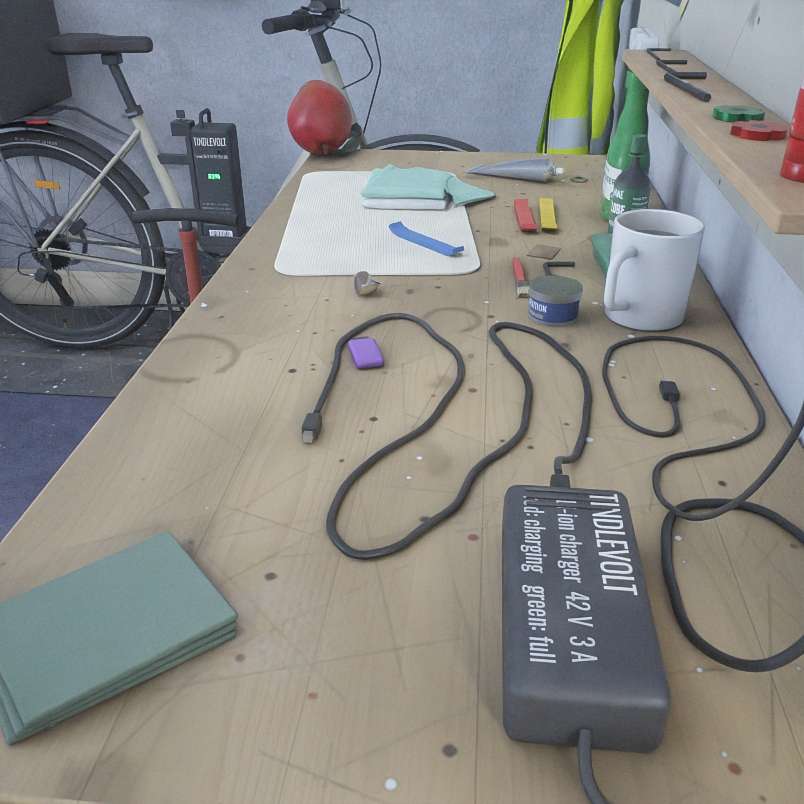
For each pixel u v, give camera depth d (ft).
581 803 1.181
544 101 7.972
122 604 1.461
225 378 2.274
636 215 2.573
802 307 2.054
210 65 8.127
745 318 2.486
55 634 1.400
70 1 7.954
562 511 1.545
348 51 7.923
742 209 2.244
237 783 1.209
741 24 2.342
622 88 5.008
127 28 8.028
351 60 7.963
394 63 7.936
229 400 2.171
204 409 2.131
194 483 1.852
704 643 1.401
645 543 1.673
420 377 2.278
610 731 1.215
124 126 8.539
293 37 7.910
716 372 2.302
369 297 2.760
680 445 1.983
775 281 2.251
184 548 1.661
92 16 8.005
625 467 1.904
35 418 7.507
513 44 7.735
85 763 1.238
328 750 1.257
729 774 1.221
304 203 3.636
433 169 4.167
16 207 9.146
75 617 1.434
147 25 7.994
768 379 2.264
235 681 1.371
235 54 8.048
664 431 2.015
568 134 4.757
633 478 1.867
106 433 2.032
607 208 3.399
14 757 1.247
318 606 1.520
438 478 1.867
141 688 1.359
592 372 2.303
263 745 1.265
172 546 1.596
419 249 3.130
